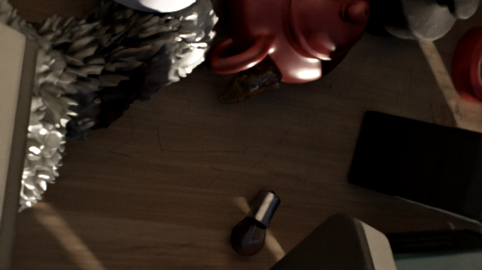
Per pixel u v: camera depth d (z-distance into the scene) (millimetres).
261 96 591
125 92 478
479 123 730
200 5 499
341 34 524
